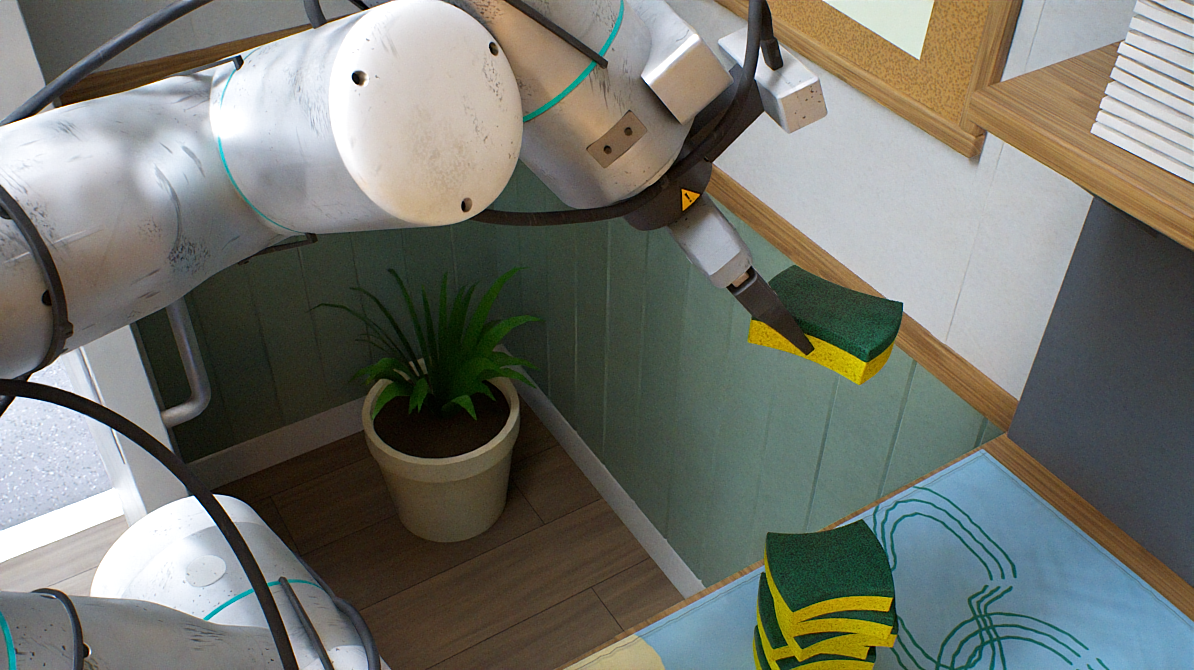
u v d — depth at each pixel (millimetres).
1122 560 1060
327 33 488
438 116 486
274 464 2378
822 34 1241
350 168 469
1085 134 752
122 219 490
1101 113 739
